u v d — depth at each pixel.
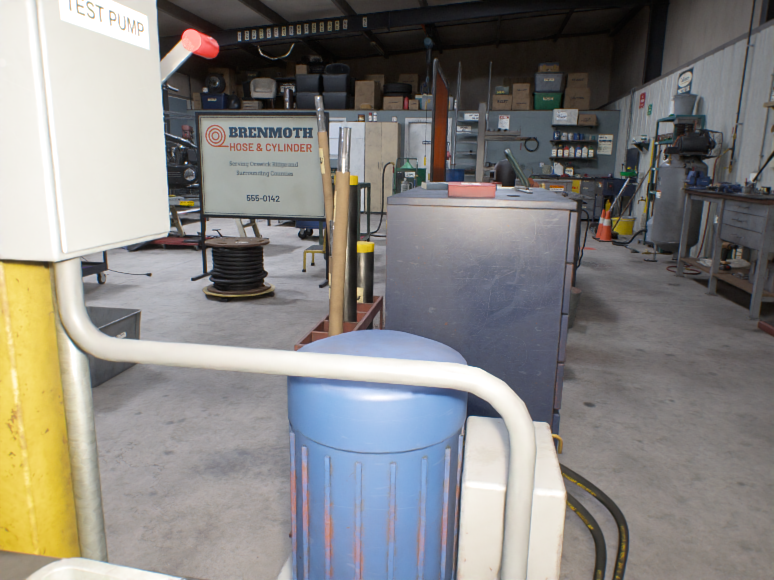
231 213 5.397
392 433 0.603
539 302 1.418
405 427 0.604
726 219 4.882
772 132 5.276
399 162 12.527
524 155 12.204
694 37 8.563
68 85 0.452
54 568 0.303
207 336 3.671
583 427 2.479
